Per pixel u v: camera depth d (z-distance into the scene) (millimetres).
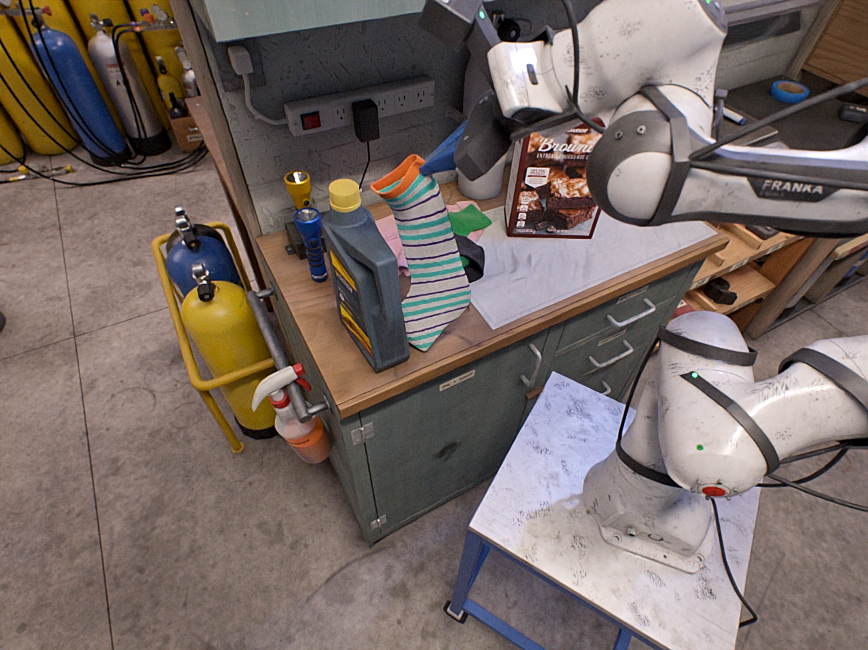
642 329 1371
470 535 871
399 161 1157
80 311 2106
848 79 1554
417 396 992
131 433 1758
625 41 435
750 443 535
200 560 1502
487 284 1036
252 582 1469
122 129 2953
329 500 1633
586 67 463
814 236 455
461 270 776
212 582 1465
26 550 1503
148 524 1563
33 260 2287
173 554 1510
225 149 940
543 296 1020
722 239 1167
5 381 1873
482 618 1255
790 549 1599
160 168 2769
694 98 458
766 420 537
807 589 1525
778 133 1422
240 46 823
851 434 532
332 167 1080
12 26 2454
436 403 1055
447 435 1201
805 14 1541
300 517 1595
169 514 1585
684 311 1771
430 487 1392
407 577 1495
